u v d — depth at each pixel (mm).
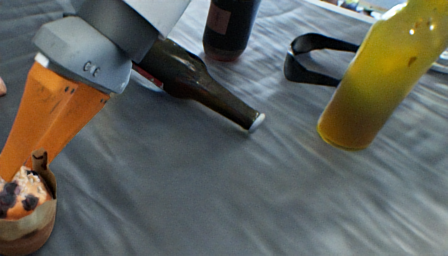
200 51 632
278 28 697
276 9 746
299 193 441
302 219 417
